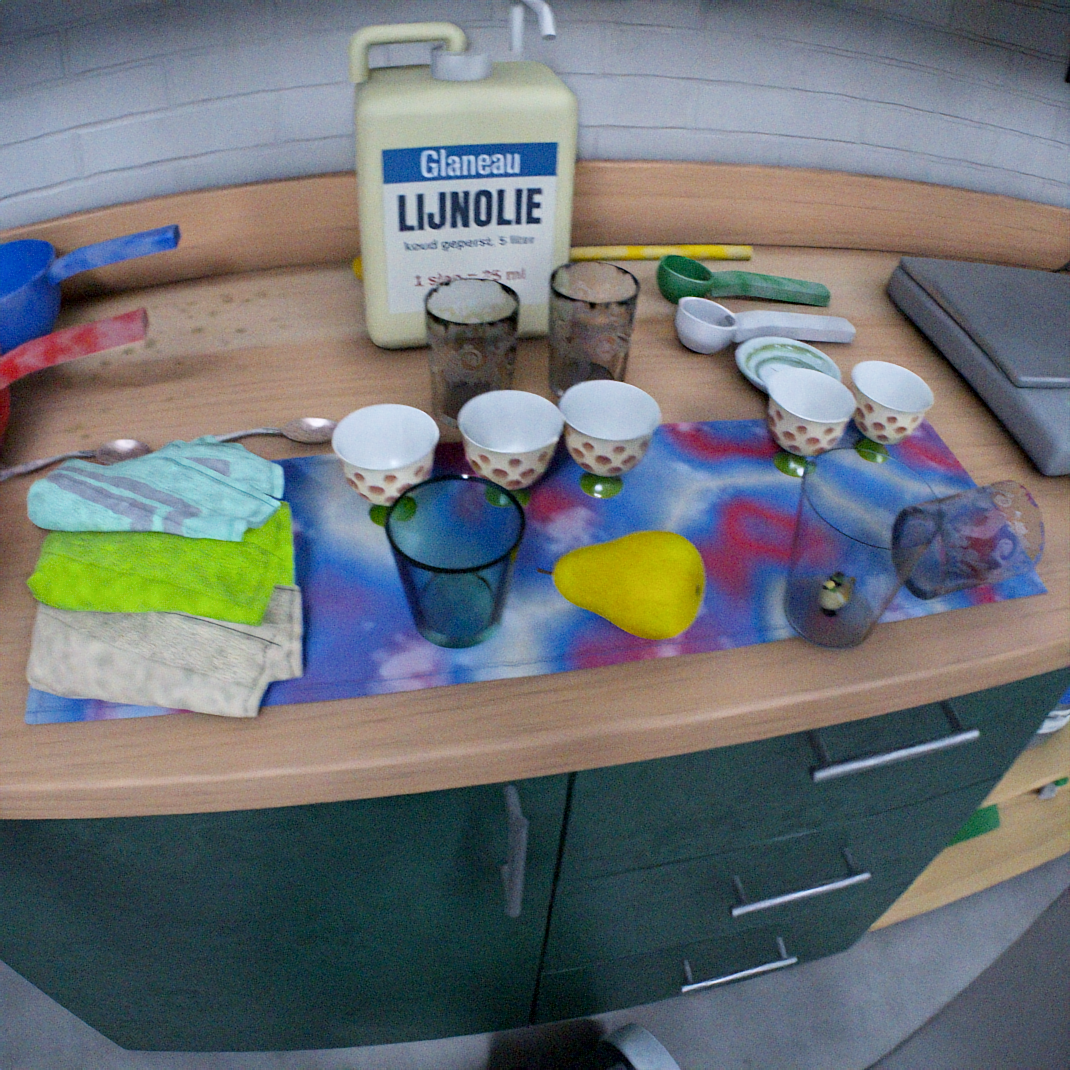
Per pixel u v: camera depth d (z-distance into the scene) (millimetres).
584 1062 968
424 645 534
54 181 767
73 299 853
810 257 962
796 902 919
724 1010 1184
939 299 794
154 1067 1059
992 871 1233
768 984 1213
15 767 451
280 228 857
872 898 993
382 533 603
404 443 607
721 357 785
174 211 814
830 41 809
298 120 795
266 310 824
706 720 507
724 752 621
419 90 612
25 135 719
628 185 895
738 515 628
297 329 797
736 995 1202
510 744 488
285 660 505
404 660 525
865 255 985
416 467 559
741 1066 1114
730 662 534
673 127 872
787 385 654
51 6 632
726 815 700
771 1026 1160
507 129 633
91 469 552
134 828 561
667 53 807
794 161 919
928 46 816
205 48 714
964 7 778
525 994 969
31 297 699
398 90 611
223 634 497
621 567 509
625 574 506
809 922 996
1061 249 1026
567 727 497
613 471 602
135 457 654
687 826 699
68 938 693
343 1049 1124
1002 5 776
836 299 888
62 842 564
